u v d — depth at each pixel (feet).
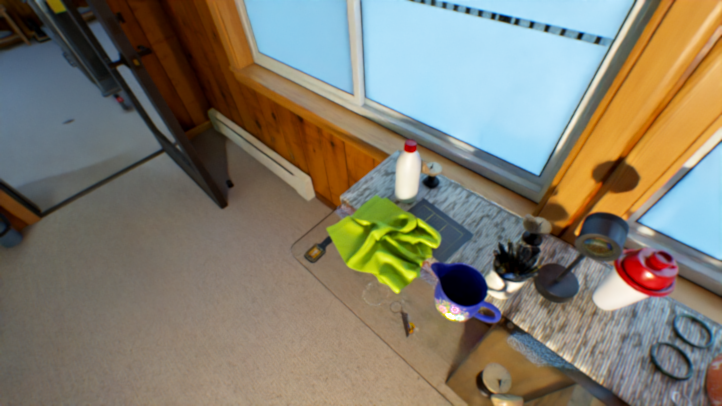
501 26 2.499
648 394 1.870
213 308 5.018
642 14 1.877
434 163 3.022
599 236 1.725
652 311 2.189
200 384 4.298
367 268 2.511
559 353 2.053
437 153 3.655
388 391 4.114
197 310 5.011
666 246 2.565
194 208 6.480
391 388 4.135
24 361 4.628
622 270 1.900
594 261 2.470
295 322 4.793
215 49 5.669
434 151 3.682
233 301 5.078
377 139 3.891
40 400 4.267
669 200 2.384
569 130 2.593
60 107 9.645
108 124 8.813
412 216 2.689
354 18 3.359
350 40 3.598
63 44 8.626
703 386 1.876
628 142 1.916
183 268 5.543
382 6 3.174
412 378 4.197
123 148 8.012
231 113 7.220
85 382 4.392
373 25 3.400
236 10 4.858
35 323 5.017
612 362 1.997
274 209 6.329
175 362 4.507
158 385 4.318
